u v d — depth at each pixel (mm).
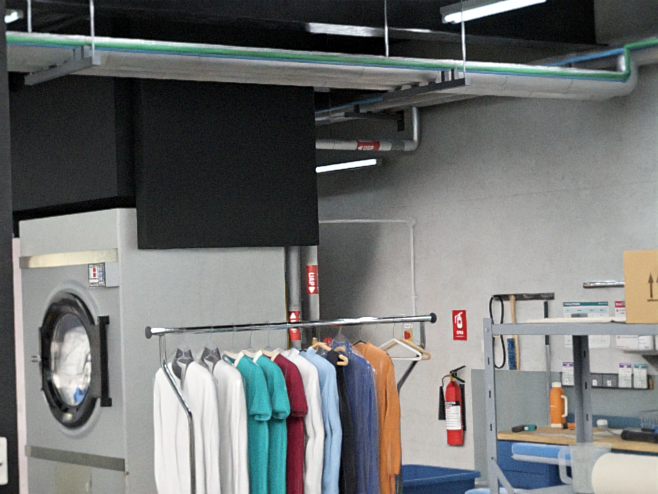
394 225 12156
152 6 8532
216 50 7848
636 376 10069
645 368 10009
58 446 10989
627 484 4470
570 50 10400
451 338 11618
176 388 6645
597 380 10356
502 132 11133
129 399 10227
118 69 7946
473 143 11388
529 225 10919
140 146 10246
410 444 12030
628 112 10147
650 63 9807
